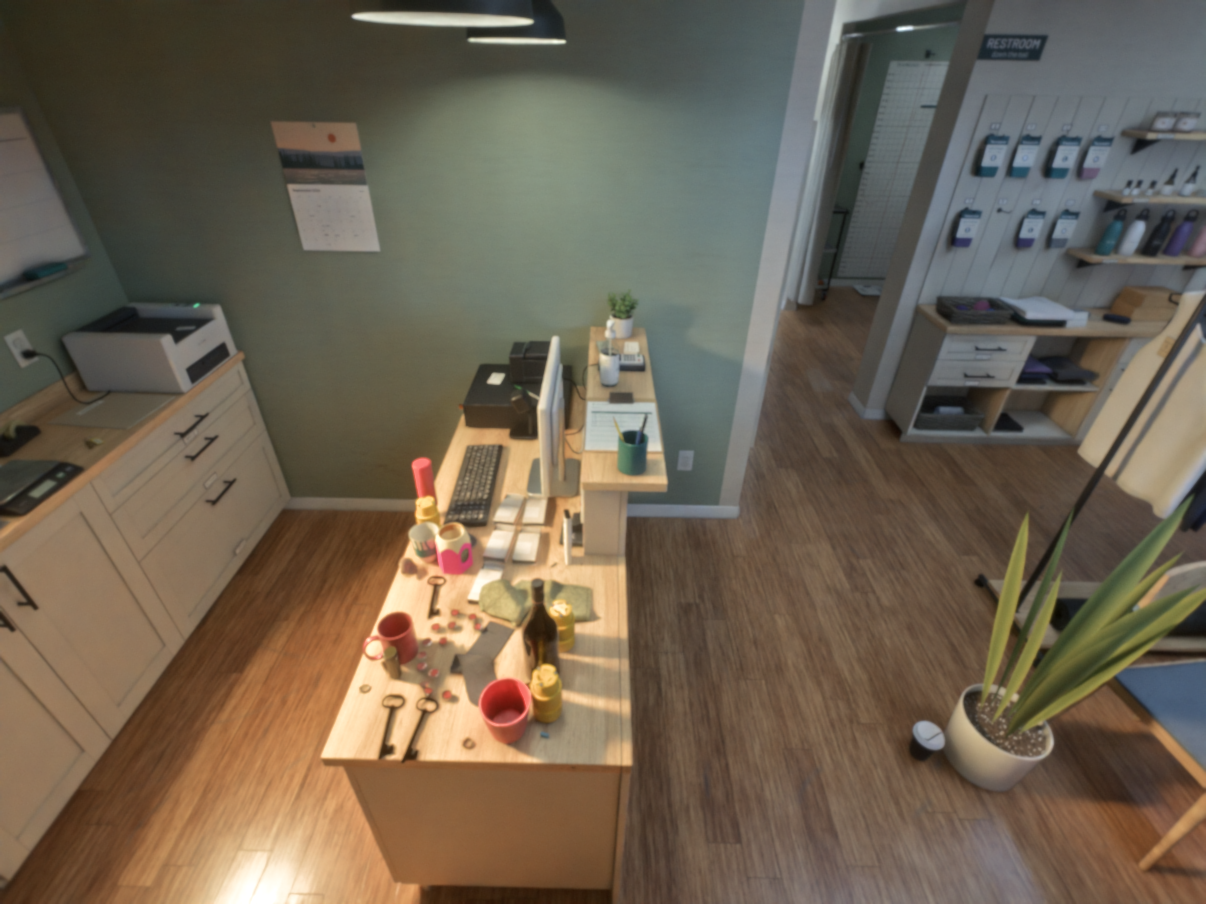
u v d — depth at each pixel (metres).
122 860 1.665
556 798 1.288
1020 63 2.747
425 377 2.560
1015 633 2.386
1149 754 1.968
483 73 1.923
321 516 2.940
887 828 1.764
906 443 3.596
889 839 1.739
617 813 1.351
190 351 2.169
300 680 2.158
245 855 1.680
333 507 2.971
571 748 1.193
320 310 2.394
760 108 1.966
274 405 2.653
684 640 2.334
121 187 2.139
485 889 1.619
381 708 1.261
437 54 1.896
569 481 1.939
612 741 1.206
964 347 3.182
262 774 1.872
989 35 2.685
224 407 2.401
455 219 2.184
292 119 2.007
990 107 2.833
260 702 2.082
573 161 2.066
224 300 2.376
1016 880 1.655
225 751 1.933
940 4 3.053
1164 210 3.082
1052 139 2.905
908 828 1.765
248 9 1.837
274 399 2.635
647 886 1.630
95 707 1.809
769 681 2.183
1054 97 2.805
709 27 1.844
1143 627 1.402
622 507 1.565
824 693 2.144
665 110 1.974
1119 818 1.797
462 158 2.067
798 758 1.940
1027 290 3.334
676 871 1.662
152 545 2.027
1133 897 1.625
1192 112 2.722
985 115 2.852
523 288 2.328
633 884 1.634
